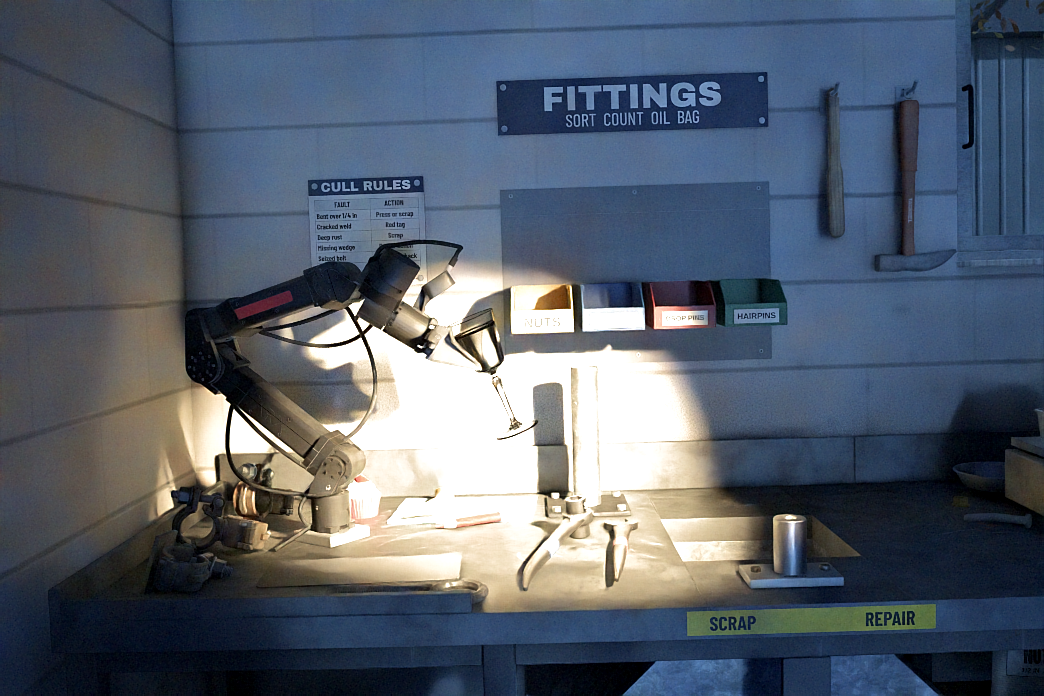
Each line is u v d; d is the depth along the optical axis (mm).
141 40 1708
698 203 1858
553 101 1857
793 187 1864
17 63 1286
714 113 1854
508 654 1238
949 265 1869
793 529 1281
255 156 1878
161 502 1740
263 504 1708
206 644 1223
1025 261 1817
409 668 1939
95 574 1327
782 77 1851
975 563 1347
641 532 1577
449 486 1899
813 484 1887
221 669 1247
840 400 1889
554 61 1856
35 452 1305
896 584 1269
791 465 1885
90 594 1310
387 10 1855
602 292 1868
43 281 1341
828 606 1206
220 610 1220
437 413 1904
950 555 1389
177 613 1221
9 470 1239
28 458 1287
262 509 1701
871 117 1853
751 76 1848
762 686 1406
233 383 1586
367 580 1354
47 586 1325
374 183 1874
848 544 1465
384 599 1215
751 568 1303
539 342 1890
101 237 1528
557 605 1233
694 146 1862
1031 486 1573
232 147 1877
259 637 1221
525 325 1695
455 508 1766
